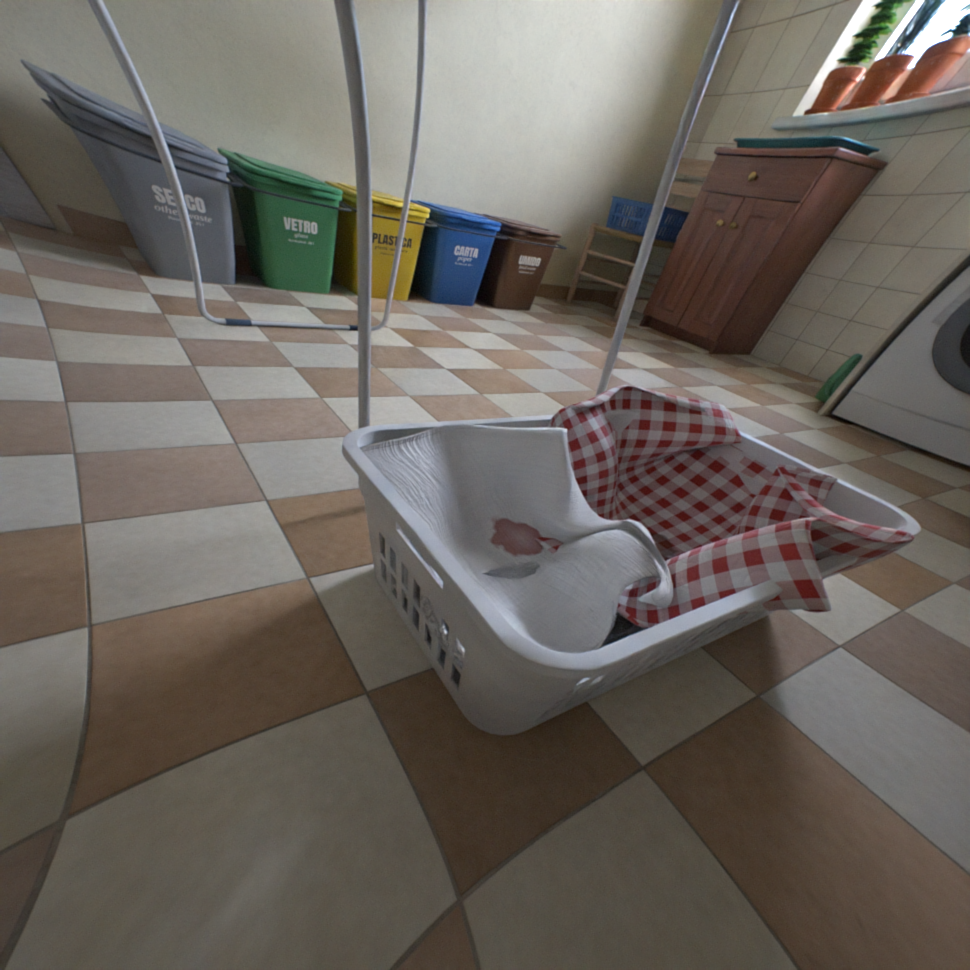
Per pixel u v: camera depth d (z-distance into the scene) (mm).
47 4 1611
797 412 1781
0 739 446
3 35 1609
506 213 2405
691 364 2114
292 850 404
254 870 395
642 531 601
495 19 1984
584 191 2527
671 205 2721
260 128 1820
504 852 427
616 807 473
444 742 492
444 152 2111
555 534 664
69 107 1404
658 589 523
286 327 1480
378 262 1913
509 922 398
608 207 2655
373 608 618
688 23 2338
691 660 650
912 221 2008
